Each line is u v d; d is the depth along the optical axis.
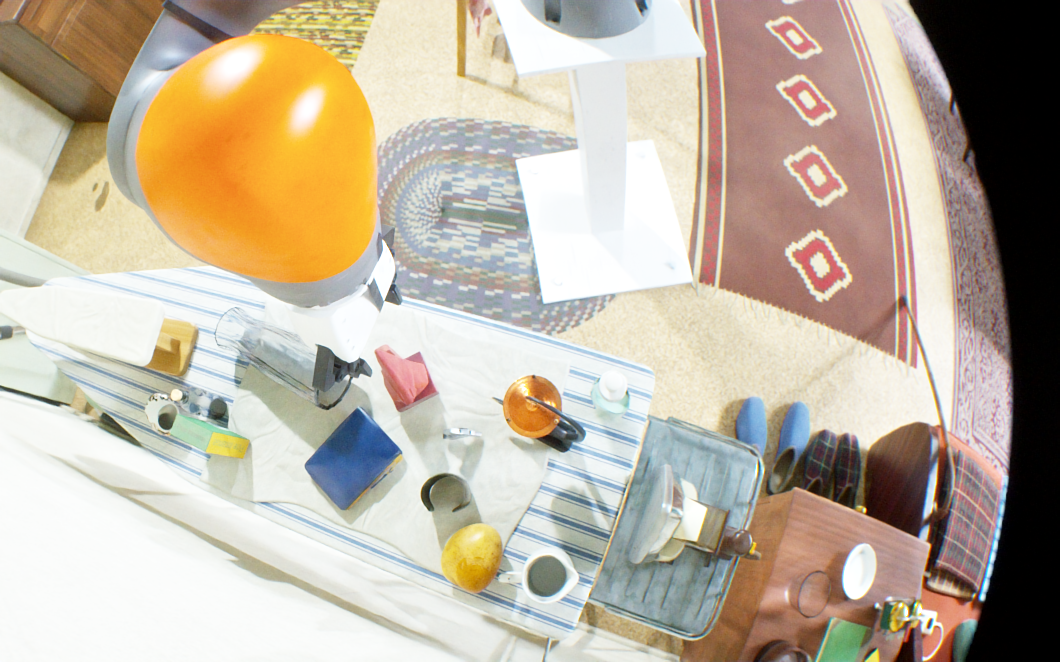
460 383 0.835
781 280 1.266
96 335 1.009
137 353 0.961
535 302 1.621
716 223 1.387
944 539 0.549
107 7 2.085
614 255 1.520
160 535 0.999
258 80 0.273
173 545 0.967
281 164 0.281
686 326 1.406
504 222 1.700
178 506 1.300
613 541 0.710
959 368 0.807
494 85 1.788
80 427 1.967
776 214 1.287
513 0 0.851
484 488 0.792
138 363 0.960
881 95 1.008
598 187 1.324
